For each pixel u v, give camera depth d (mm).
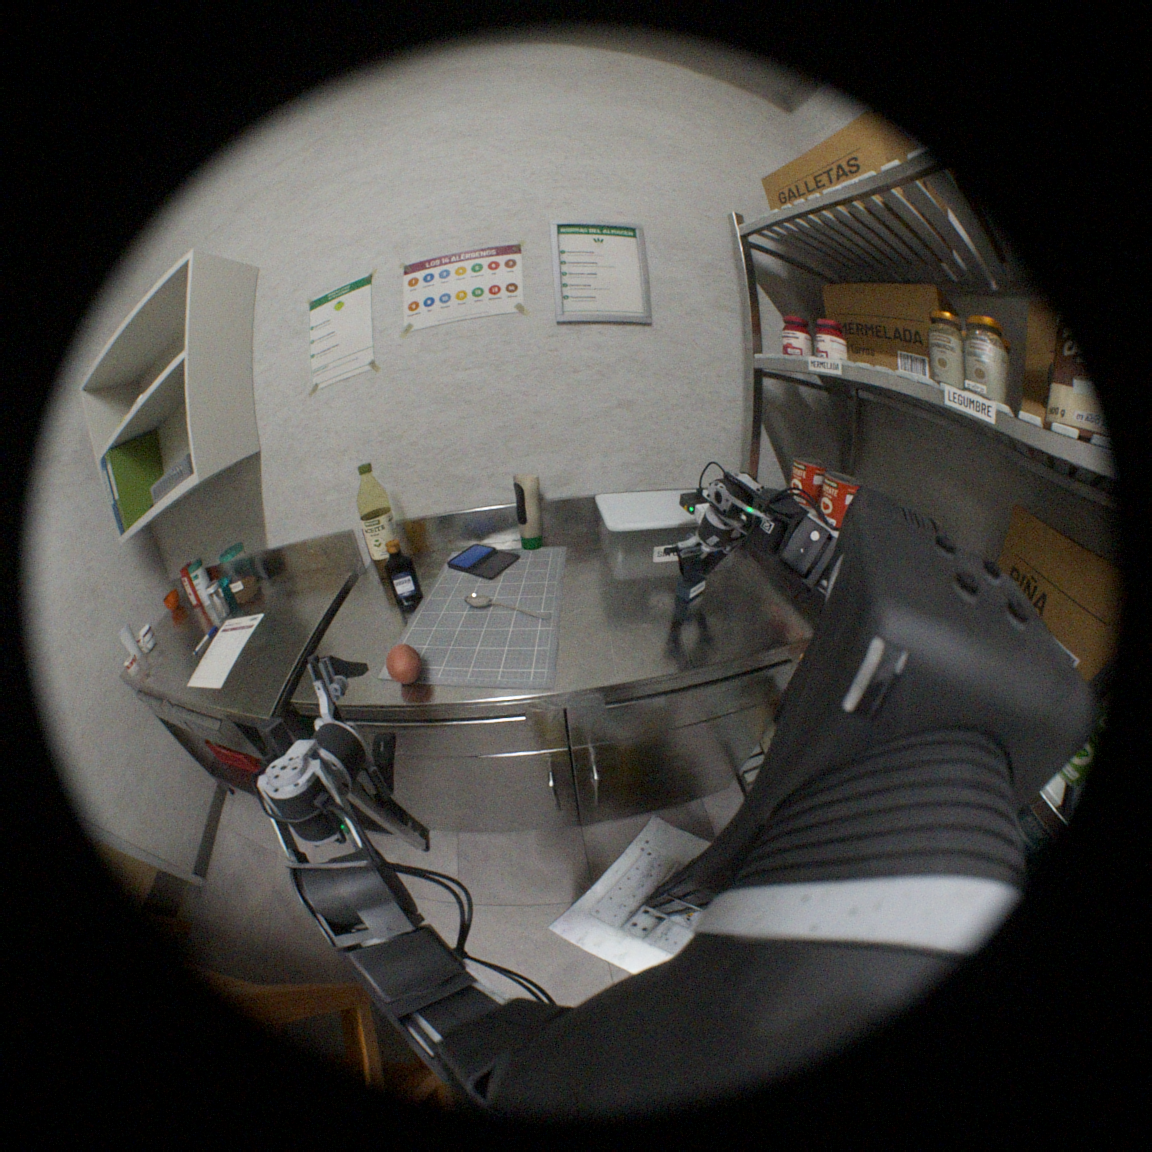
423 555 894
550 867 861
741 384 799
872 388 561
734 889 55
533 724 566
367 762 259
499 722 501
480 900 727
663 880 470
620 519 679
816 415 856
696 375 780
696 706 610
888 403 603
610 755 657
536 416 798
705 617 608
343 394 671
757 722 702
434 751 586
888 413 654
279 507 776
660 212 502
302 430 687
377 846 849
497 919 664
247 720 399
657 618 617
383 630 622
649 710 590
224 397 441
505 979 433
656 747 668
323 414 683
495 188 419
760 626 570
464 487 863
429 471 825
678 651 541
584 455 865
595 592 700
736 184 394
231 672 475
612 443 857
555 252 564
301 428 683
